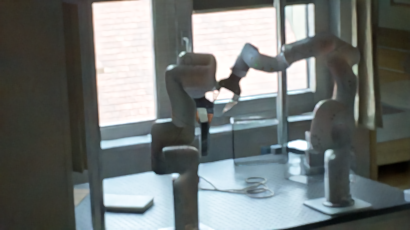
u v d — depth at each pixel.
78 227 4.043
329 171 4.121
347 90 4.010
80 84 4.804
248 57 4.234
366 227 5.775
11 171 2.557
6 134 2.538
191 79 3.733
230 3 5.274
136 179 4.724
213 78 3.738
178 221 3.835
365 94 5.482
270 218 4.061
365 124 5.516
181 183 3.803
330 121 3.995
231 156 5.330
